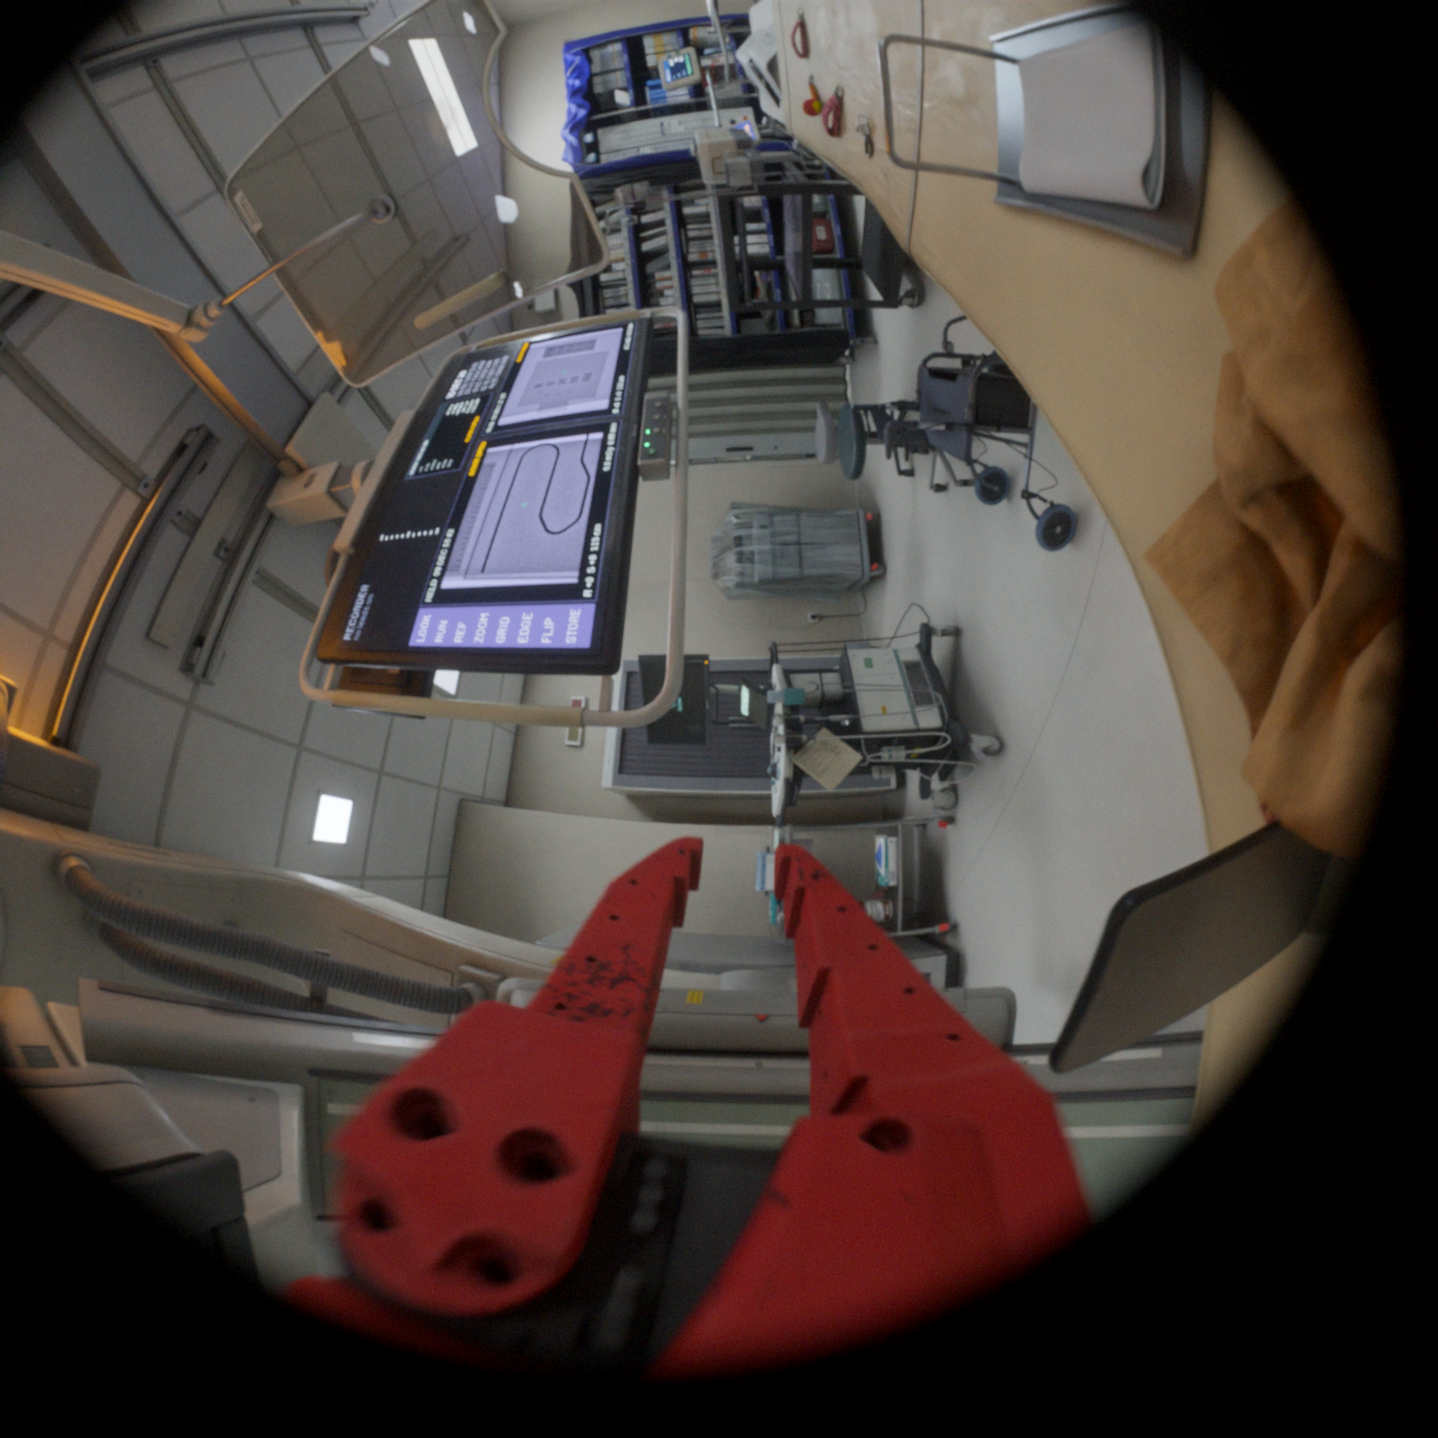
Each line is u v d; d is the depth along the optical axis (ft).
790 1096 1.512
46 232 1.468
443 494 4.066
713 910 7.773
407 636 3.350
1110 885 2.386
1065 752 3.507
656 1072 1.744
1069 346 0.727
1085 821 2.980
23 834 1.313
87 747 2.703
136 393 3.210
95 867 1.812
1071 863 3.038
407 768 8.214
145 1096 0.356
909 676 6.450
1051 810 3.586
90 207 1.530
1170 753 2.042
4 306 1.279
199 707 4.208
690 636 13.192
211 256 3.689
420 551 3.766
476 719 3.002
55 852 1.517
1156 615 0.572
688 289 11.059
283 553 5.681
